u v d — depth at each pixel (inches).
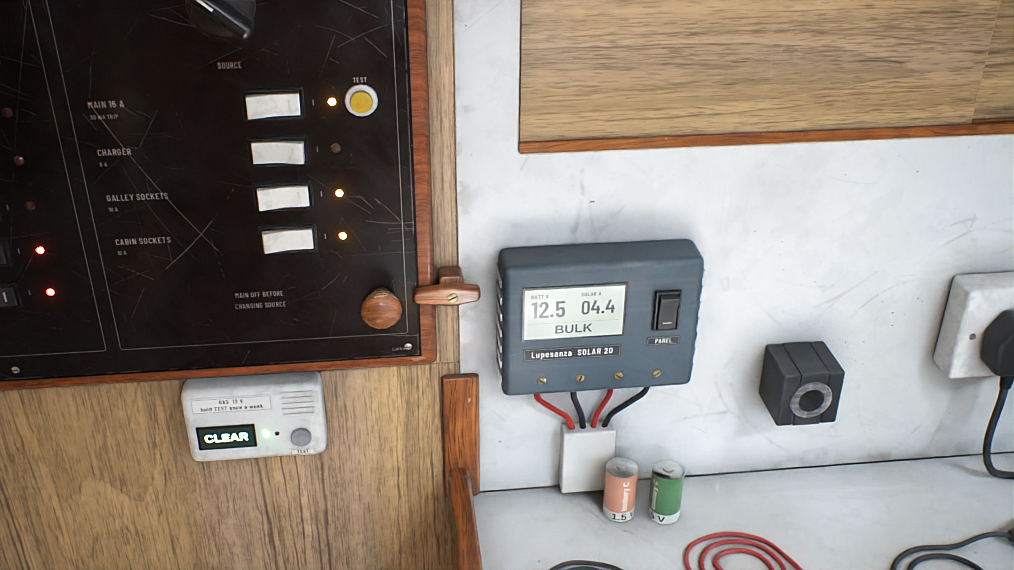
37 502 33.37
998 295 32.34
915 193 31.55
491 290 31.47
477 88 28.26
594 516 34.35
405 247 29.57
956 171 31.34
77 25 25.48
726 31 28.53
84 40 25.68
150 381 31.66
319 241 29.16
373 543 35.93
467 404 33.08
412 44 26.78
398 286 30.17
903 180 31.27
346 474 34.30
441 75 27.96
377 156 28.11
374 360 31.43
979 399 35.96
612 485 33.45
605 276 30.04
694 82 29.16
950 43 29.49
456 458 34.11
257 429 31.73
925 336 34.31
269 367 31.11
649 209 30.73
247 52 26.30
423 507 35.40
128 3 25.37
